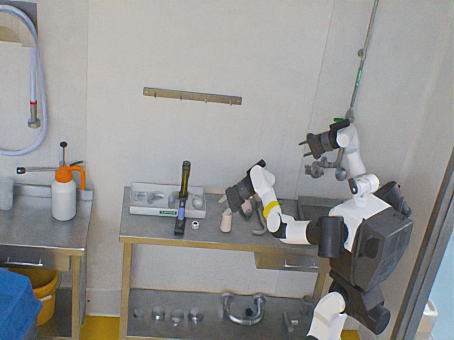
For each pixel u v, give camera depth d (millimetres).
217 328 3661
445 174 3161
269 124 3433
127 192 3451
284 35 3194
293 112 3407
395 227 2613
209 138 3451
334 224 2571
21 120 3328
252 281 3960
